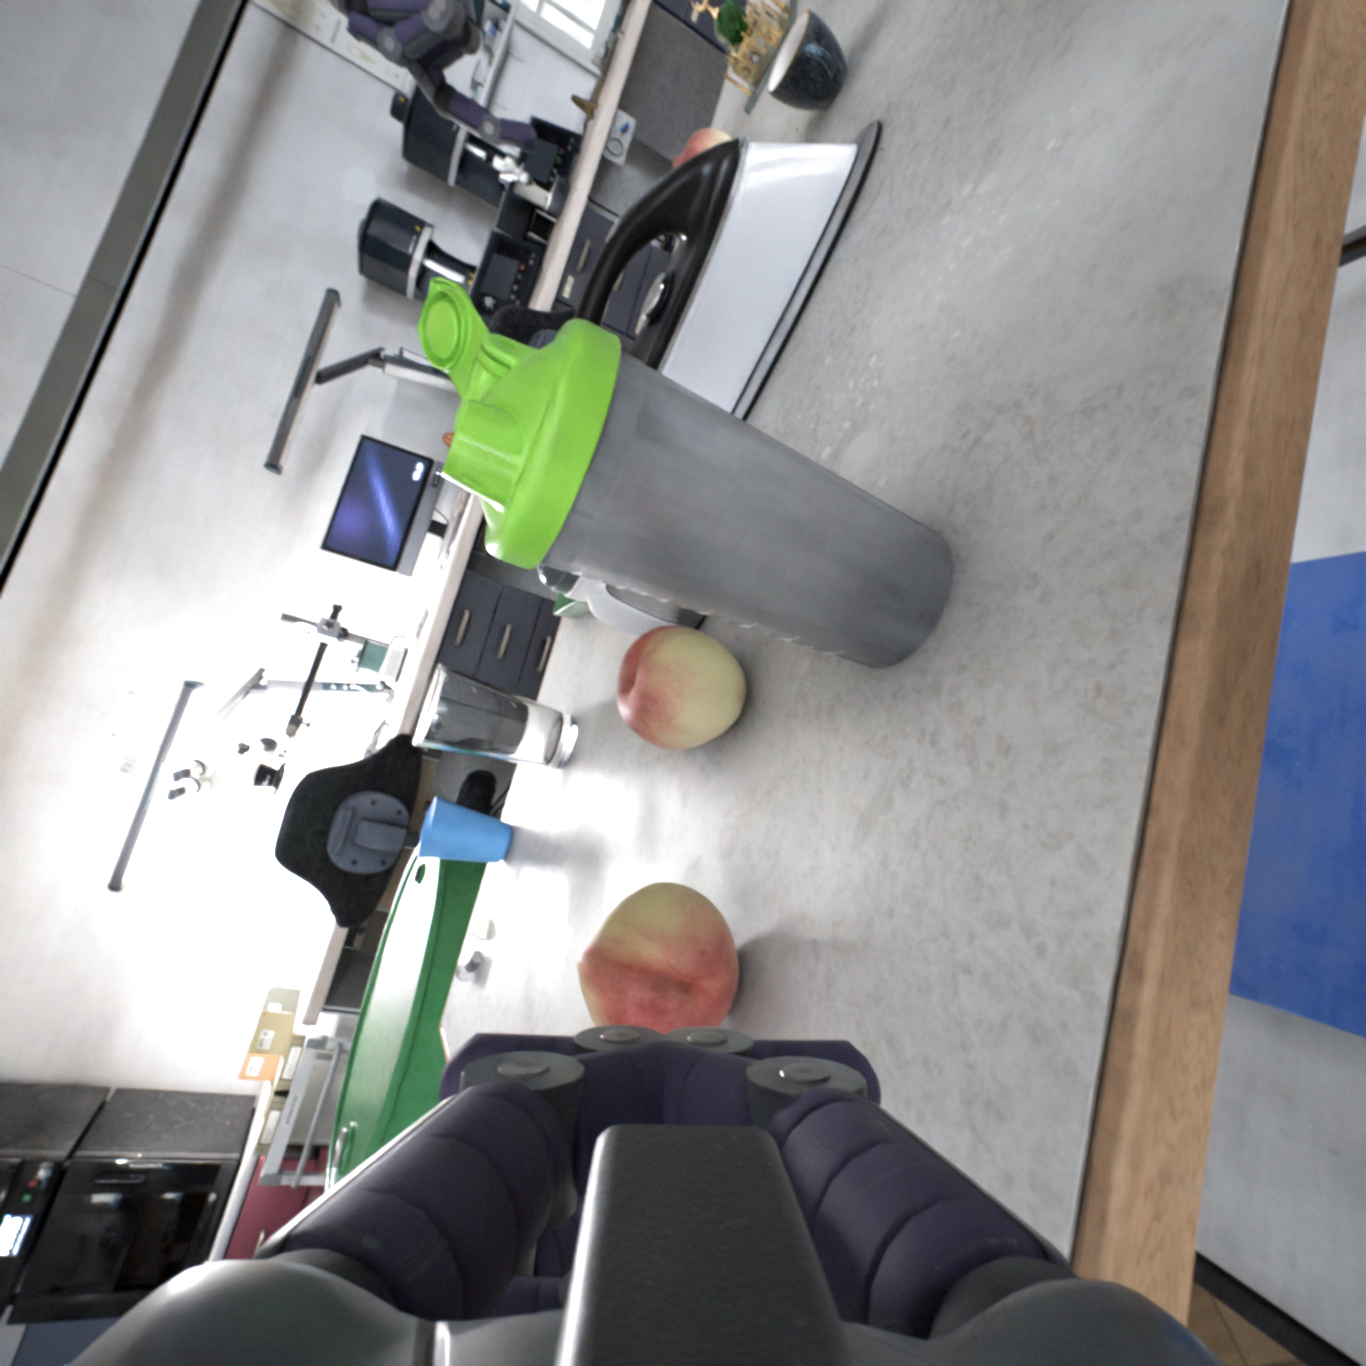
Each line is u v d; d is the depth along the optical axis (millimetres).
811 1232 96
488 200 3206
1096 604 257
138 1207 2378
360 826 1959
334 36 3173
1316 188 249
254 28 3063
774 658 453
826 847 351
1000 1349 56
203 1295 55
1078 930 227
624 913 367
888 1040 281
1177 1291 202
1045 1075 222
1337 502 792
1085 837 234
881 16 624
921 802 304
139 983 2795
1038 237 347
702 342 591
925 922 282
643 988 338
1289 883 584
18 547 2159
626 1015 338
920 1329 74
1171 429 251
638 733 461
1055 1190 210
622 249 573
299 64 3125
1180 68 299
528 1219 97
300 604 3057
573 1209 120
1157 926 208
